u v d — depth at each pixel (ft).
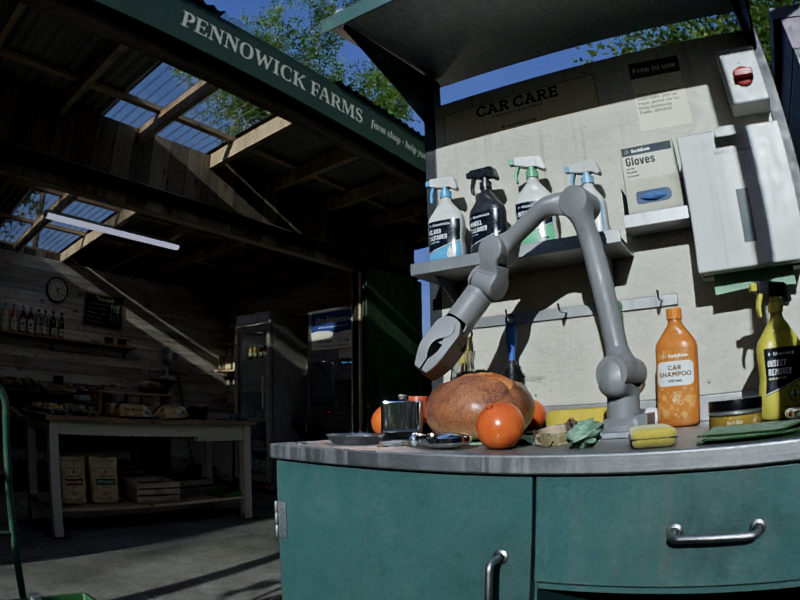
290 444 3.404
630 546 2.144
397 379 16.851
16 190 12.828
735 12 3.767
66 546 8.839
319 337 17.913
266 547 10.874
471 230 4.751
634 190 4.000
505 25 4.684
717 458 1.960
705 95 3.924
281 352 19.557
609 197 4.375
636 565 2.107
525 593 2.387
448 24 4.666
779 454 1.795
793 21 3.885
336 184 14.718
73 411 10.659
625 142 4.336
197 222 11.870
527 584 2.391
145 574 8.090
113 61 7.867
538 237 4.340
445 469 2.719
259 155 12.698
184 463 21.093
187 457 21.269
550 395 4.450
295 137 12.359
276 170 13.848
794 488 1.749
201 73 8.014
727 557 1.866
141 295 20.524
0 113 7.940
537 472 2.437
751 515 1.845
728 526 1.897
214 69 8.163
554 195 3.707
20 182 12.193
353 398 16.000
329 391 18.548
